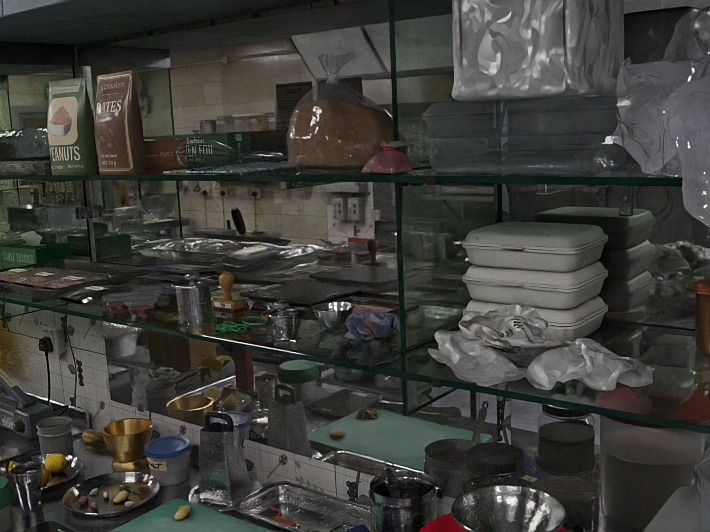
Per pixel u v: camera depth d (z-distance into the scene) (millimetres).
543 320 1146
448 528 1276
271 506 1941
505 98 1057
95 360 2475
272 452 2048
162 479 2086
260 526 1781
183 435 2264
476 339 1168
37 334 2666
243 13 1842
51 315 2591
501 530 1245
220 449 1930
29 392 2713
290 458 2011
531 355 1128
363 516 1828
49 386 2565
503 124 1508
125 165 1585
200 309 1531
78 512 1902
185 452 2090
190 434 2244
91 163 1699
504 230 1339
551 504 1225
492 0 1016
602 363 1071
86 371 2517
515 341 1061
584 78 999
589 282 1297
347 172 1525
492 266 1337
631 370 1096
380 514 1615
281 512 1899
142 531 1776
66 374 2594
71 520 1911
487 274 1338
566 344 1075
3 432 2512
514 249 1293
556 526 1137
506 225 1401
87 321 2467
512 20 1003
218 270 1970
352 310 1458
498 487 1274
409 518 1596
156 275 1913
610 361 1068
